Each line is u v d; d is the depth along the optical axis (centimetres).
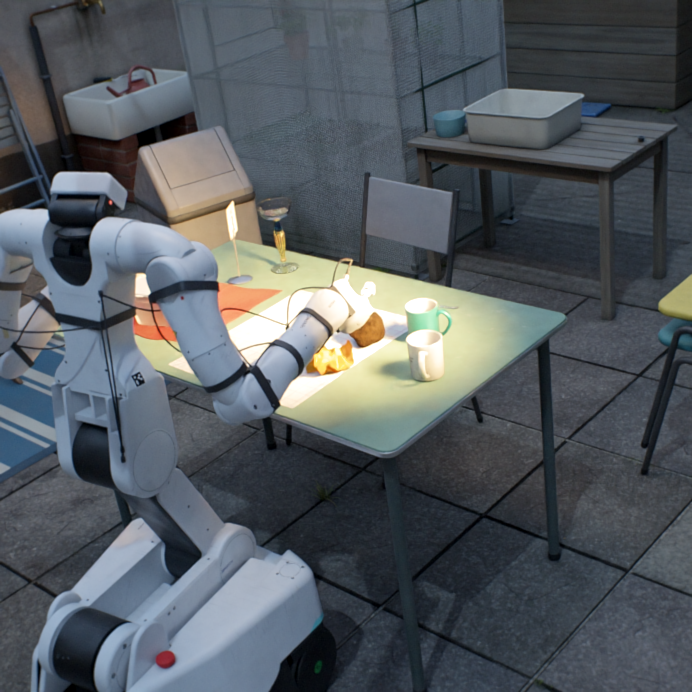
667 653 262.1
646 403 361.1
